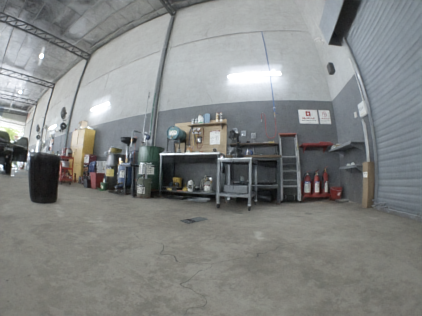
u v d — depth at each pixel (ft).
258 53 10.820
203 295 1.503
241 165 10.415
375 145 4.392
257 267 2.141
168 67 13.236
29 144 28.087
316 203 7.320
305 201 8.278
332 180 8.469
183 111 12.147
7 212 2.022
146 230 3.705
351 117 6.583
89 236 2.659
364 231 2.619
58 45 13.220
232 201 9.262
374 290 0.828
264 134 10.163
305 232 3.467
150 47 14.521
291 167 9.428
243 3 11.809
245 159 6.857
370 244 1.932
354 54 4.808
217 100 11.402
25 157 13.916
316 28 8.104
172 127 10.764
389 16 1.630
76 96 18.582
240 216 5.647
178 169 11.733
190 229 4.101
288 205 7.438
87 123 16.376
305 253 2.371
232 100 11.060
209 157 10.754
